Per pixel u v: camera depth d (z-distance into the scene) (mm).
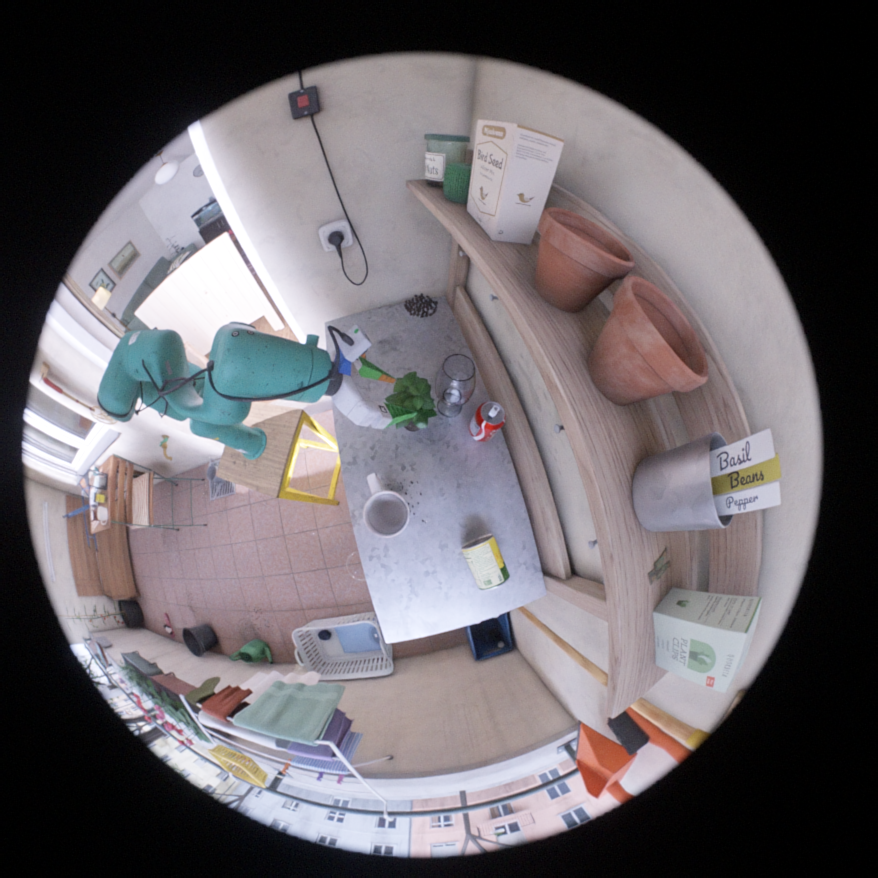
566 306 177
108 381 131
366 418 319
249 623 1159
